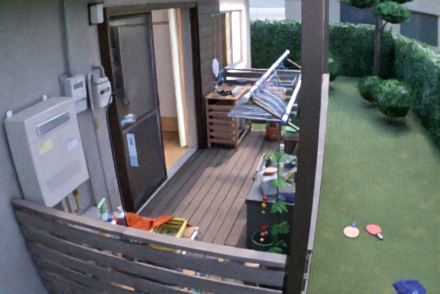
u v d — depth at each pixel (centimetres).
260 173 306.2
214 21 519.0
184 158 503.7
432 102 546.0
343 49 979.0
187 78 492.8
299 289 154.4
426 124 590.1
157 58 560.9
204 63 496.2
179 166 480.1
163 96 586.2
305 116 121.0
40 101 221.7
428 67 580.1
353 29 952.1
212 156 507.3
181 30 465.9
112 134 312.5
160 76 572.7
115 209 330.0
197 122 517.2
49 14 214.7
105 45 277.5
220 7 577.3
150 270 176.2
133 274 185.0
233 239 329.9
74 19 243.0
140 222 205.3
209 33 503.4
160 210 380.3
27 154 190.1
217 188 421.8
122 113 333.5
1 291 182.7
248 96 228.7
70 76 244.6
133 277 184.8
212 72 533.2
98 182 300.3
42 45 214.7
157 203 394.0
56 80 235.3
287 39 1014.8
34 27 203.0
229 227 348.1
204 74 500.6
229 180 439.1
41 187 199.3
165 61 558.9
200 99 503.9
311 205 134.5
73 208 248.8
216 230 344.2
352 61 979.3
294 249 145.6
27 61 203.1
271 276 152.5
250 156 502.5
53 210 189.3
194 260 162.6
